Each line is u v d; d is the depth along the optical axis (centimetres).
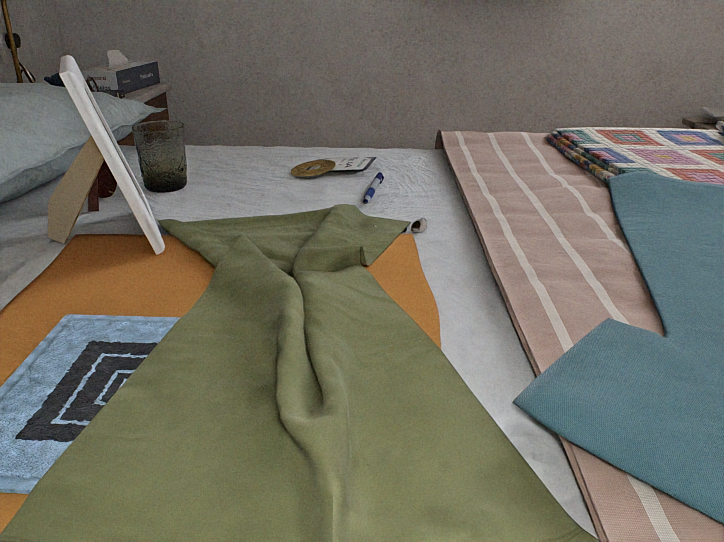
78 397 44.2
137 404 43.3
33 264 66.8
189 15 174.4
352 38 176.4
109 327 53.3
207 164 105.2
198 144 192.7
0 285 62.5
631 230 70.4
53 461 38.1
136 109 108.4
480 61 178.5
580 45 175.4
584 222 75.4
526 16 172.2
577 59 177.3
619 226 74.1
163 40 177.8
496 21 173.1
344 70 180.8
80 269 64.8
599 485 35.5
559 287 58.2
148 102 154.1
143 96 146.9
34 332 52.9
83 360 48.6
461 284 64.3
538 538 33.9
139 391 44.7
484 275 66.3
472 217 78.5
